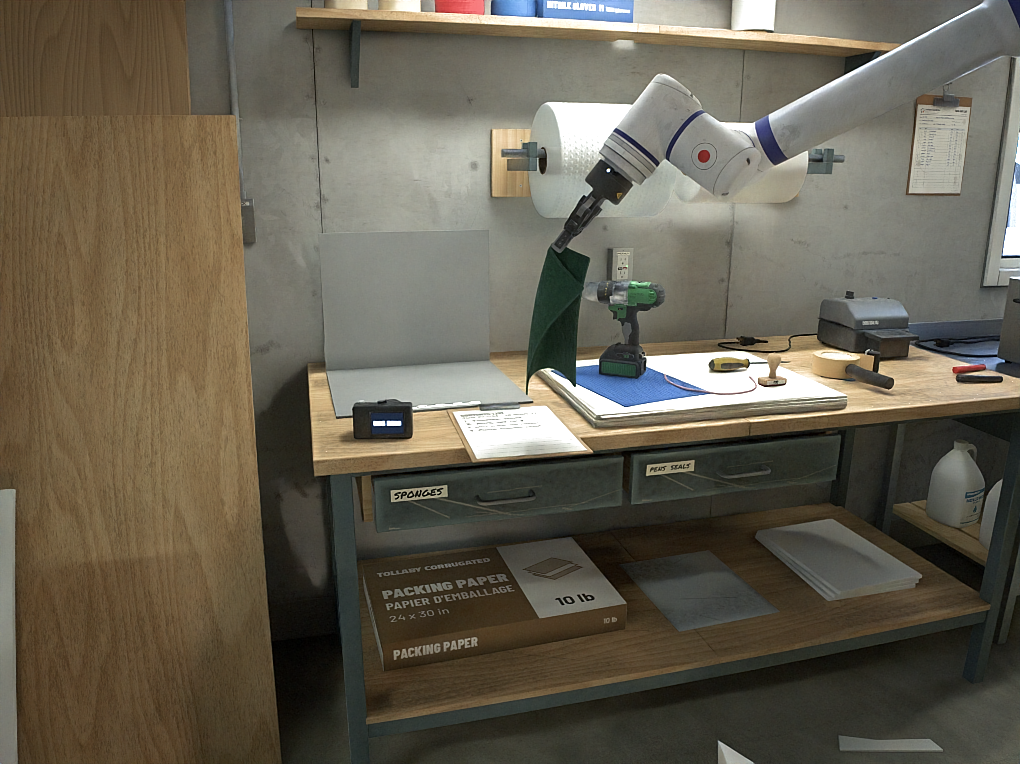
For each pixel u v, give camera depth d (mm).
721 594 2080
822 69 2271
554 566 2084
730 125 1985
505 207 2138
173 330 1742
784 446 1672
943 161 2457
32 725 1666
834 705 2010
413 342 2041
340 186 2012
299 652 2246
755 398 1678
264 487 2169
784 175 1999
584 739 1900
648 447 1612
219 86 1877
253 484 1786
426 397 1768
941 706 1993
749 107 2244
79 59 1691
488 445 1465
